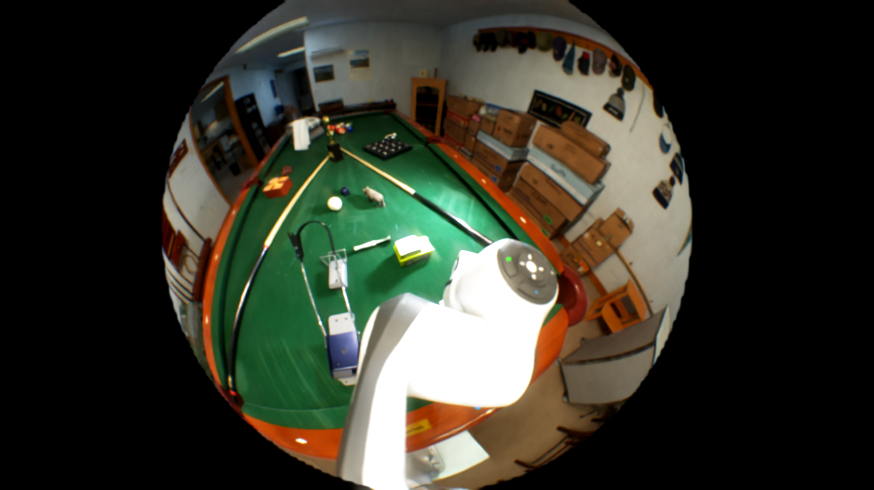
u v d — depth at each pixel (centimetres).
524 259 12.6
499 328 11.2
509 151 152.6
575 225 135.7
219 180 204.1
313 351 29.0
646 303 58.6
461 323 12.8
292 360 26.0
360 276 44.0
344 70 195.0
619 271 92.8
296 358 26.7
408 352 9.7
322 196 65.2
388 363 8.7
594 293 113.9
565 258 124.0
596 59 45.0
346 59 181.1
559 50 70.2
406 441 16.2
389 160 88.7
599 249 91.8
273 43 92.3
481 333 12.0
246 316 29.0
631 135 57.4
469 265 17.5
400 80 248.9
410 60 223.3
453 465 17.8
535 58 101.1
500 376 9.3
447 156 88.1
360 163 85.2
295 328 31.5
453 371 9.5
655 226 54.4
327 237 51.5
